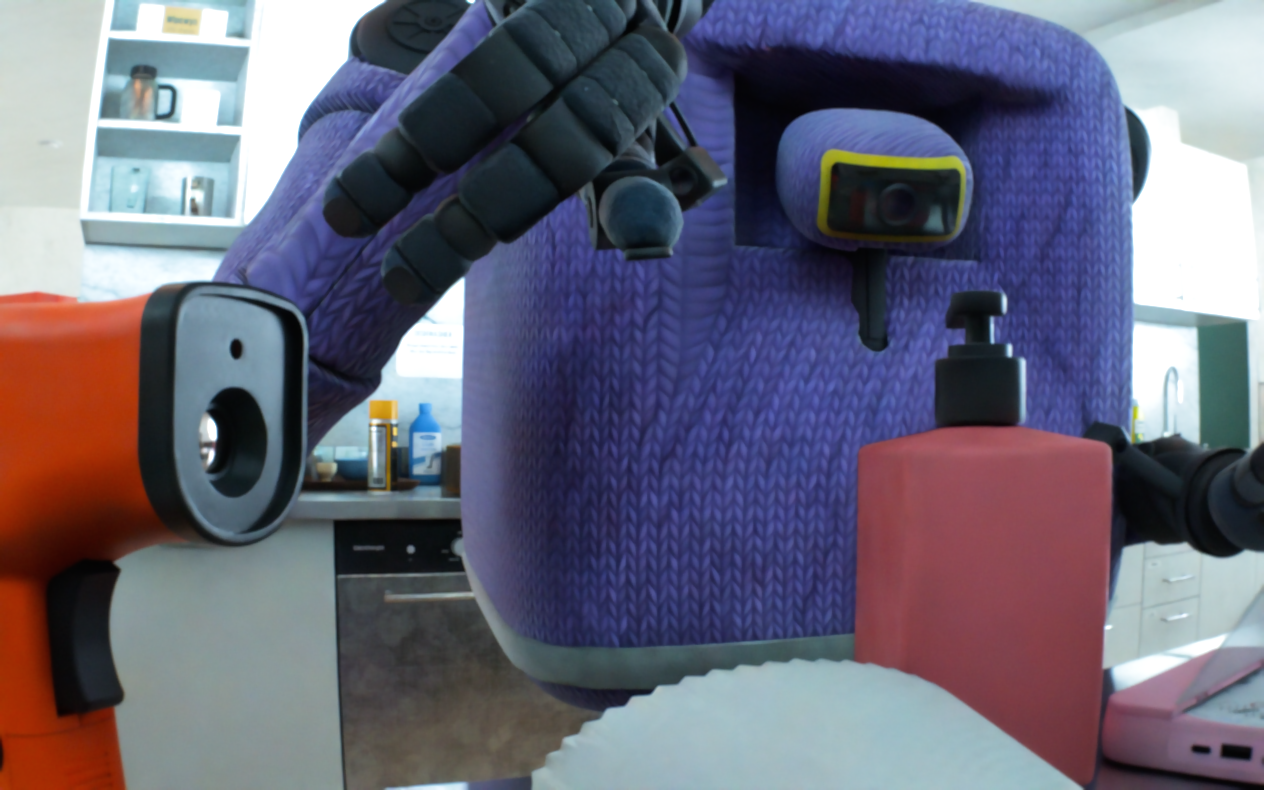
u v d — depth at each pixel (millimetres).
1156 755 351
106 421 175
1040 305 649
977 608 347
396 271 223
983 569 347
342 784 2142
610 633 571
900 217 572
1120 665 541
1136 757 358
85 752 201
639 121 231
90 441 176
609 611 569
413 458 2802
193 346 179
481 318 705
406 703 2228
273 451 201
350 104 609
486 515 670
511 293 599
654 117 236
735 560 581
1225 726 330
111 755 208
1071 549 348
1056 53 638
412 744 2226
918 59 608
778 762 239
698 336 595
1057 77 634
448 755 2259
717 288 610
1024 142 651
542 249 575
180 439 175
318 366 410
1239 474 502
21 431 182
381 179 217
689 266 589
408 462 2886
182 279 2665
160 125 2365
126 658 1966
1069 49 644
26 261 6600
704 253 600
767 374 600
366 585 2209
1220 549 552
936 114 700
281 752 2091
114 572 203
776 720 254
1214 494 536
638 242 225
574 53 224
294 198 549
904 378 620
